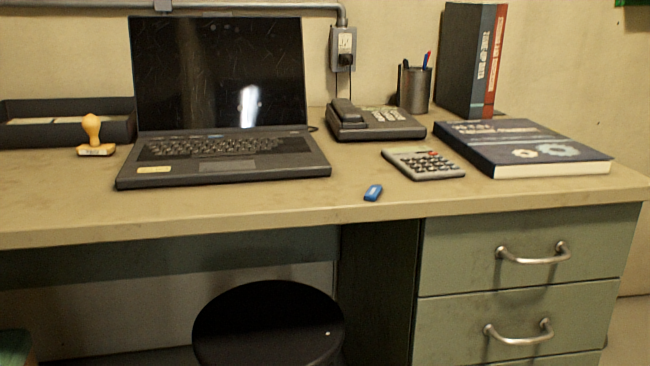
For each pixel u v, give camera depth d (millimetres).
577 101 1441
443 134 997
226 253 1351
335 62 1224
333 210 698
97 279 1310
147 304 1433
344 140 983
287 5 1174
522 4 1303
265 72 984
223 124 975
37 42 1130
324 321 928
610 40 1388
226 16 964
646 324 1634
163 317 1459
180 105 957
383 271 994
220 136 941
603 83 1435
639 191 784
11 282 1270
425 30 1282
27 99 1122
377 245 1027
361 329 1221
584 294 873
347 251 1329
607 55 1404
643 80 1455
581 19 1349
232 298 996
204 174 760
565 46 1370
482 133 958
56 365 1439
